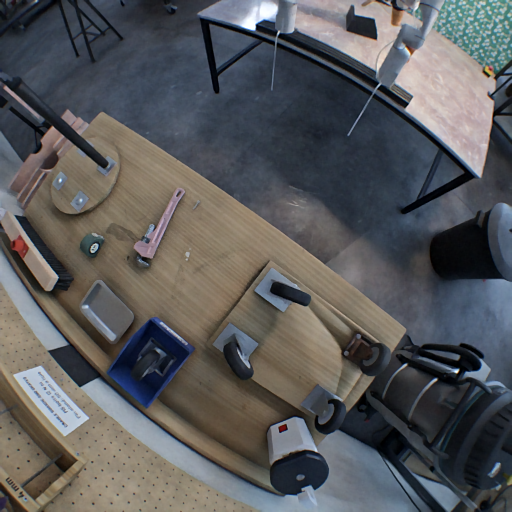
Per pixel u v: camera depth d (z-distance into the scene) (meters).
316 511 0.508
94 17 2.041
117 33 1.795
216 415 0.628
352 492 0.699
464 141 0.903
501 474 0.381
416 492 0.886
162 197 0.710
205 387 0.640
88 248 0.629
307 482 0.420
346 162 1.691
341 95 1.781
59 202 0.688
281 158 1.689
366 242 1.614
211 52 1.346
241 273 0.683
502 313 1.543
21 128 1.768
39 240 0.671
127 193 0.712
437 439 0.541
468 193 1.682
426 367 0.976
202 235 0.696
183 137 1.711
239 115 1.738
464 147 0.898
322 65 0.994
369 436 1.429
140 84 1.796
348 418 1.453
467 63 1.011
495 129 1.810
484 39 0.820
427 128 0.906
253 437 0.619
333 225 1.627
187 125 1.726
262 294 0.643
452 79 0.969
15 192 1.068
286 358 0.625
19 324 0.434
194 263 0.685
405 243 1.616
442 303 1.559
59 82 1.843
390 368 1.218
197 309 0.669
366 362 0.545
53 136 1.049
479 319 1.540
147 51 1.865
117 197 0.711
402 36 0.600
